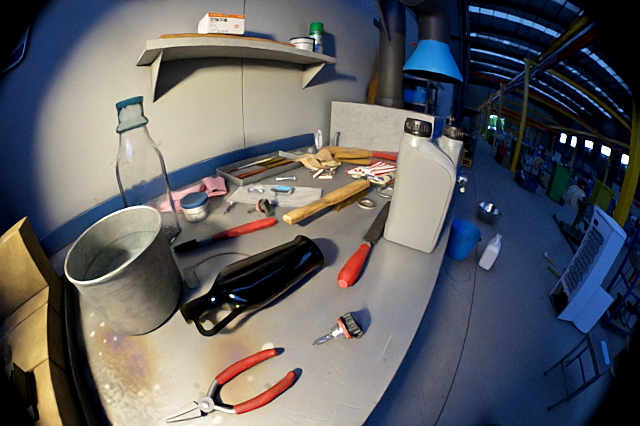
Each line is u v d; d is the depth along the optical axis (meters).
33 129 0.159
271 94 0.818
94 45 0.215
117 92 0.357
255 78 0.722
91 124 0.329
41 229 0.252
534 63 2.764
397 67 0.952
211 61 0.552
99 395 0.105
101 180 0.414
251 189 0.576
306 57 0.701
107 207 0.428
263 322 0.260
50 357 0.071
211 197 0.563
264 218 0.477
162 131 0.533
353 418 0.155
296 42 0.684
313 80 0.972
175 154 0.601
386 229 0.409
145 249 0.195
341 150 0.832
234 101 0.700
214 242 0.398
